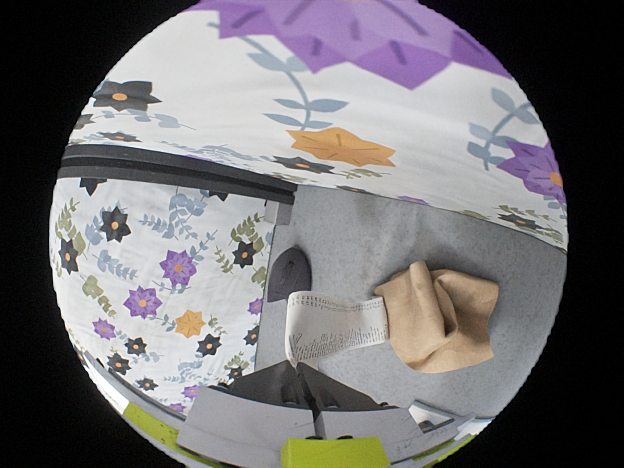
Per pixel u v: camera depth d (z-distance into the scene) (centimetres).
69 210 11.3
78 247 13.6
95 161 12.1
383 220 26.2
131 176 16.2
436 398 18.4
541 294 10.7
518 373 9.8
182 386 29.9
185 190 25.3
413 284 17.9
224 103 6.4
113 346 18.3
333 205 31.6
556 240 7.3
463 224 19.2
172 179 20.4
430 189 13.7
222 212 31.0
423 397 19.7
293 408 5.6
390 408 6.4
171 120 8.3
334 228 31.4
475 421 11.3
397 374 23.1
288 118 7.5
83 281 14.4
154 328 24.9
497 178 6.2
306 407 6.0
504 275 15.3
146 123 8.3
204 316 32.4
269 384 7.5
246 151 15.4
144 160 16.9
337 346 19.1
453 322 15.3
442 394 18.0
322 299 15.6
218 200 29.9
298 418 5.1
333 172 18.1
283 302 38.7
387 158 9.9
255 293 40.8
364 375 26.6
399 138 6.9
